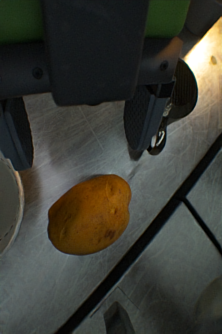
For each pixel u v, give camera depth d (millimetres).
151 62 85
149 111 115
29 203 256
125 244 275
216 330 293
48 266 254
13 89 76
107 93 65
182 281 287
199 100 314
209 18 280
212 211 305
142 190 286
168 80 94
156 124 124
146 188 287
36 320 245
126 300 266
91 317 256
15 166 116
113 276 289
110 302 262
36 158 262
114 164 281
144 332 271
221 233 305
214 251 301
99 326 256
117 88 64
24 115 124
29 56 69
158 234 286
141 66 85
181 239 292
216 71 326
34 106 266
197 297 290
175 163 298
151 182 289
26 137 123
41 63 72
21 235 251
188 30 322
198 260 295
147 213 285
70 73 56
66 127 272
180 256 289
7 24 58
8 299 241
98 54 54
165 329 277
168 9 69
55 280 255
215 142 350
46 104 269
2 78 71
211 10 265
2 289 241
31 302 246
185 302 286
